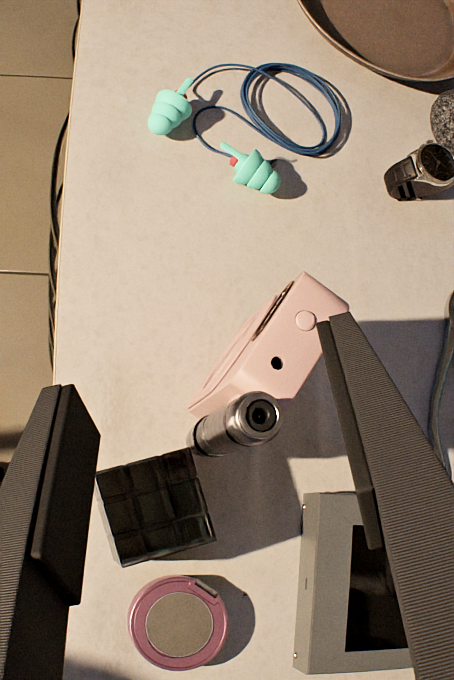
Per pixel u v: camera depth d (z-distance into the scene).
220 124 0.555
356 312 0.545
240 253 0.533
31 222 1.362
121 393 0.486
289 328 0.375
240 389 0.371
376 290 0.554
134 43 0.555
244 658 0.462
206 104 0.556
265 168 0.524
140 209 0.521
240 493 0.490
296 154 0.566
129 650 0.445
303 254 0.545
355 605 0.461
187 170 0.538
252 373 0.365
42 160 1.397
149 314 0.504
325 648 0.447
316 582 0.457
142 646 0.431
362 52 0.604
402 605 0.061
